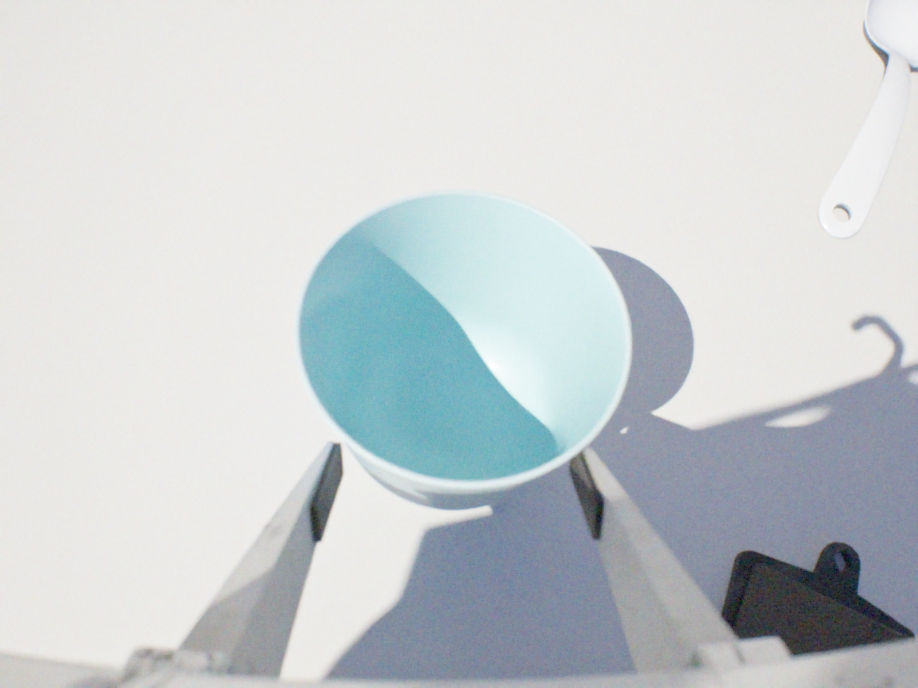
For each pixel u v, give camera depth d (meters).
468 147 0.284
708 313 0.253
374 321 0.190
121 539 0.191
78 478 0.198
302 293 0.144
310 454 0.211
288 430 0.214
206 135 0.275
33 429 0.204
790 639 0.186
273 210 0.258
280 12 0.323
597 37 0.335
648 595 0.102
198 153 0.270
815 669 0.059
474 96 0.301
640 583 0.107
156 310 0.231
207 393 0.218
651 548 0.112
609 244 0.265
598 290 0.159
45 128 0.271
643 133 0.300
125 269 0.238
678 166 0.292
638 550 0.112
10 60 0.293
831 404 0.238
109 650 0.175
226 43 0.307
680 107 0.313
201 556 0.192
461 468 0.198
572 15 0.343
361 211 0.261
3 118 0.273
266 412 0.217
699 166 0.293
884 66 0.360
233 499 0.201
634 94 0.314
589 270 0.160
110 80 0.289
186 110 0.282
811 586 0.200
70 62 0.294
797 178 0.298
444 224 0.171
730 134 0.307
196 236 0.248
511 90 0.306
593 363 0.164
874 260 0.278
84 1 0.320
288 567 0.115
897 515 0.218
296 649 0.182
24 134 0.268
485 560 0.200
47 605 0.178
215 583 0.188
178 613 0.183
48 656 0.171
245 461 0.208
